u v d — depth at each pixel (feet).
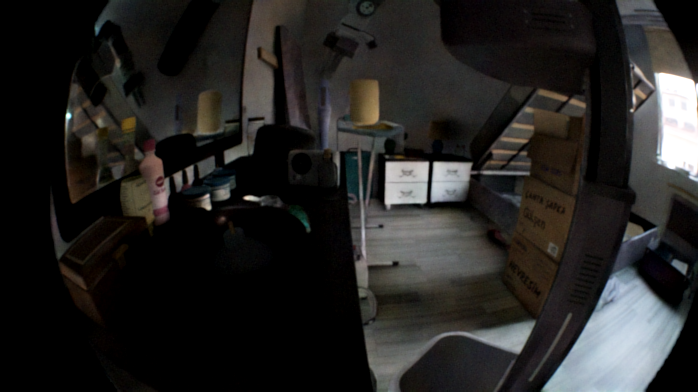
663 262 3.338
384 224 8.146
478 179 9.491
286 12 5.467
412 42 9.004
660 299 2.884
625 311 3.206
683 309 1.855
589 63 0.791
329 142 9.665
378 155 10.031
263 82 4.603
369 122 5.557
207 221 1.035
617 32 0.702
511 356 2.344
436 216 8.822
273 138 2.483
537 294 3.905
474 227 7.969
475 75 9.627
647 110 5.176
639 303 3.205
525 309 4.188
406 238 7.276
